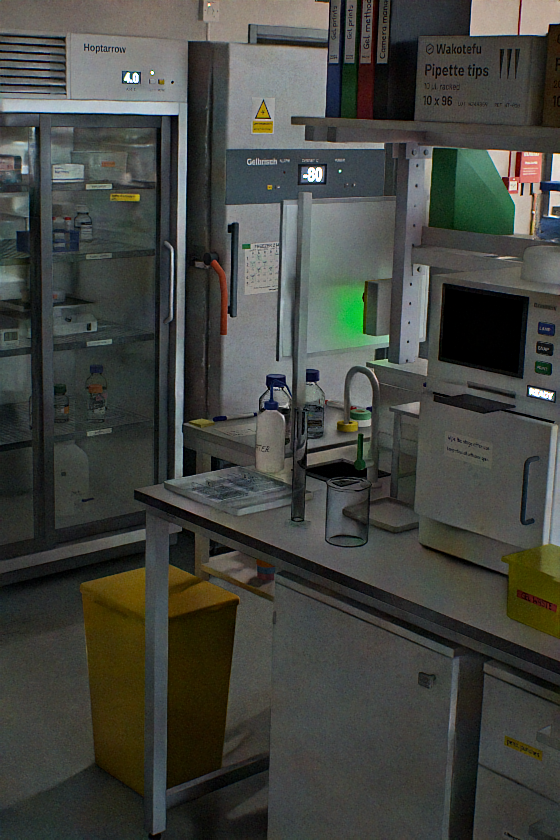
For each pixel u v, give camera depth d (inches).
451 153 132.48
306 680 108.61
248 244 195.50
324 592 105.81
